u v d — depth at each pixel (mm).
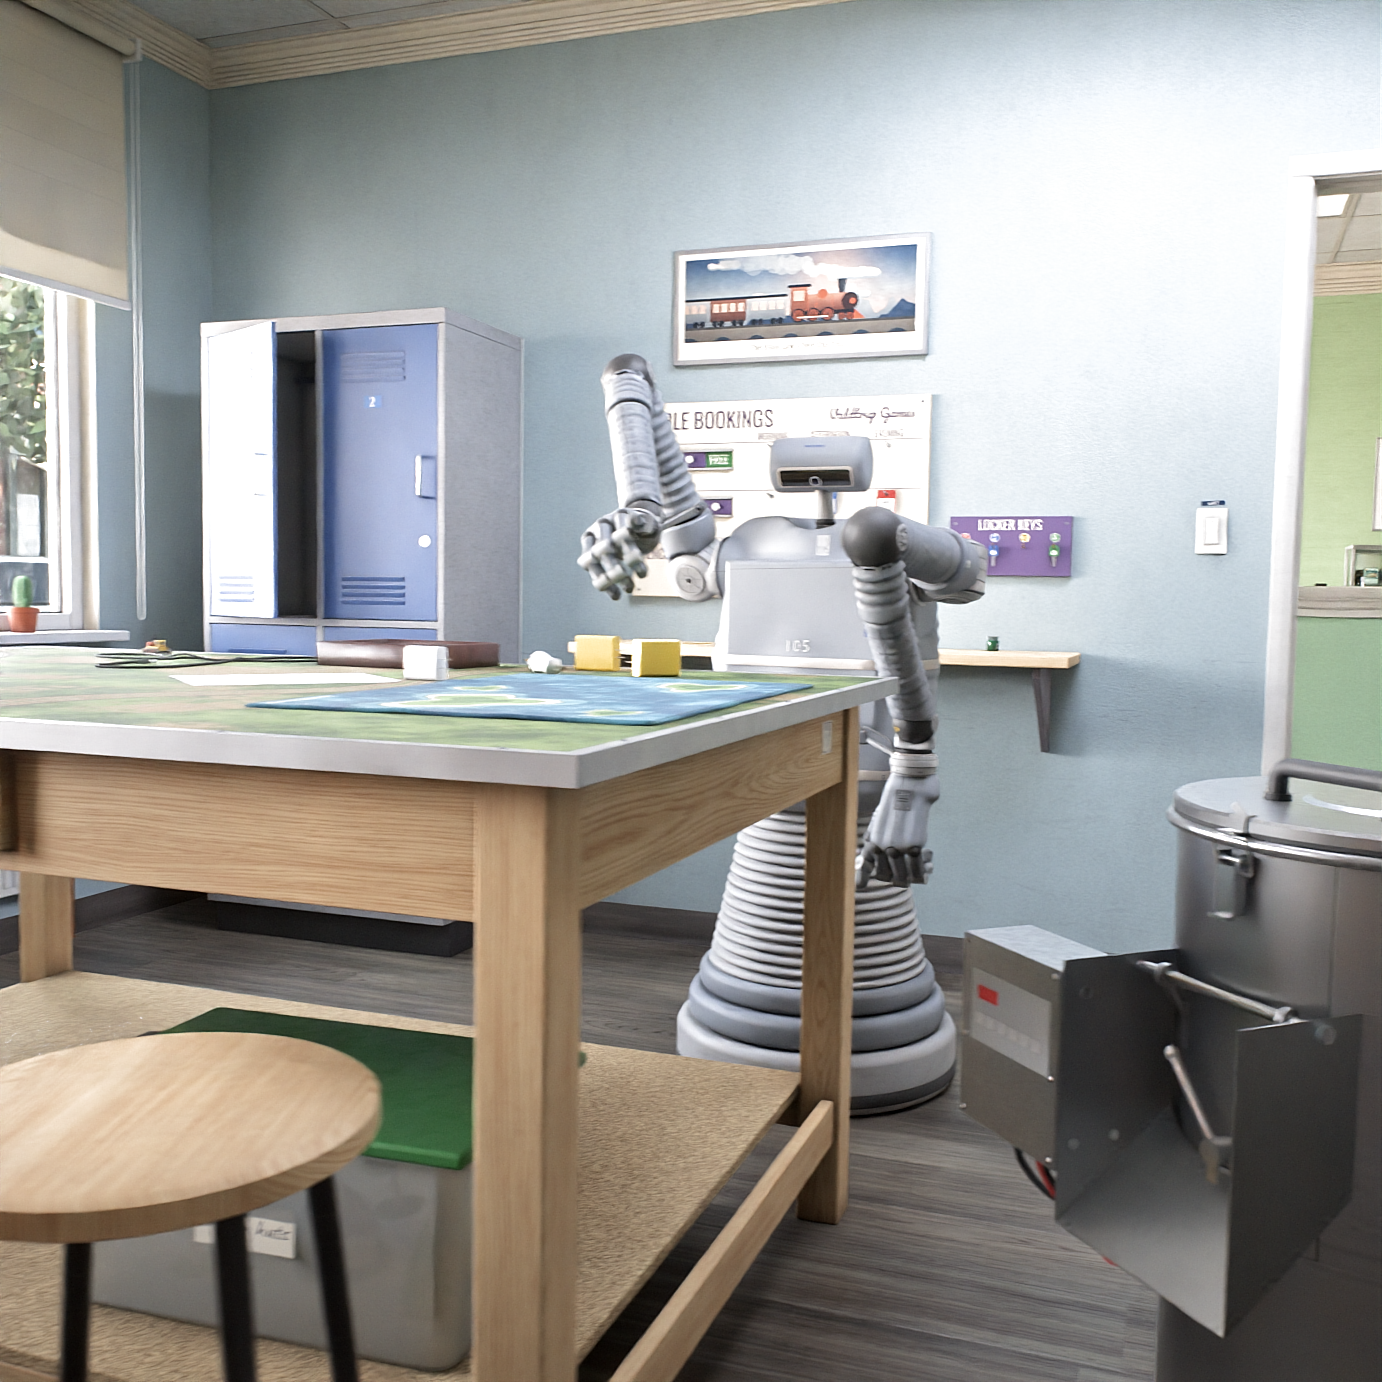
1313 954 1150
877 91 3590
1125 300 3410
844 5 3606
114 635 3913
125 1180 821
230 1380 851
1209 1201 1214
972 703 3605
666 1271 2015
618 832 1291
